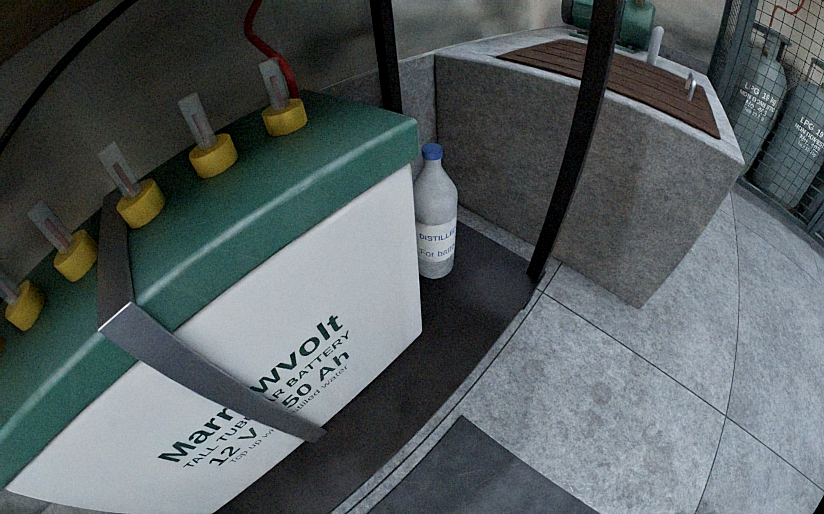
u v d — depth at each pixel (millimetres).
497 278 583
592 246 627
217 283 173
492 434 484
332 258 252
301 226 204
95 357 119
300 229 205
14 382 89
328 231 233
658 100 396
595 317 612
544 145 583
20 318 113
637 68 551
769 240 639
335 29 455
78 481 121
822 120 357
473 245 649
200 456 236
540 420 485
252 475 337
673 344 519
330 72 499
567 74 477
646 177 441
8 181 181
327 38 455
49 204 244
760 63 531
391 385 463
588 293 658
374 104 607
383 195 261
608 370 522
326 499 343
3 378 89
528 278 574
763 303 499
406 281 373
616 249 576
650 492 329
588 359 549
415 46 602
